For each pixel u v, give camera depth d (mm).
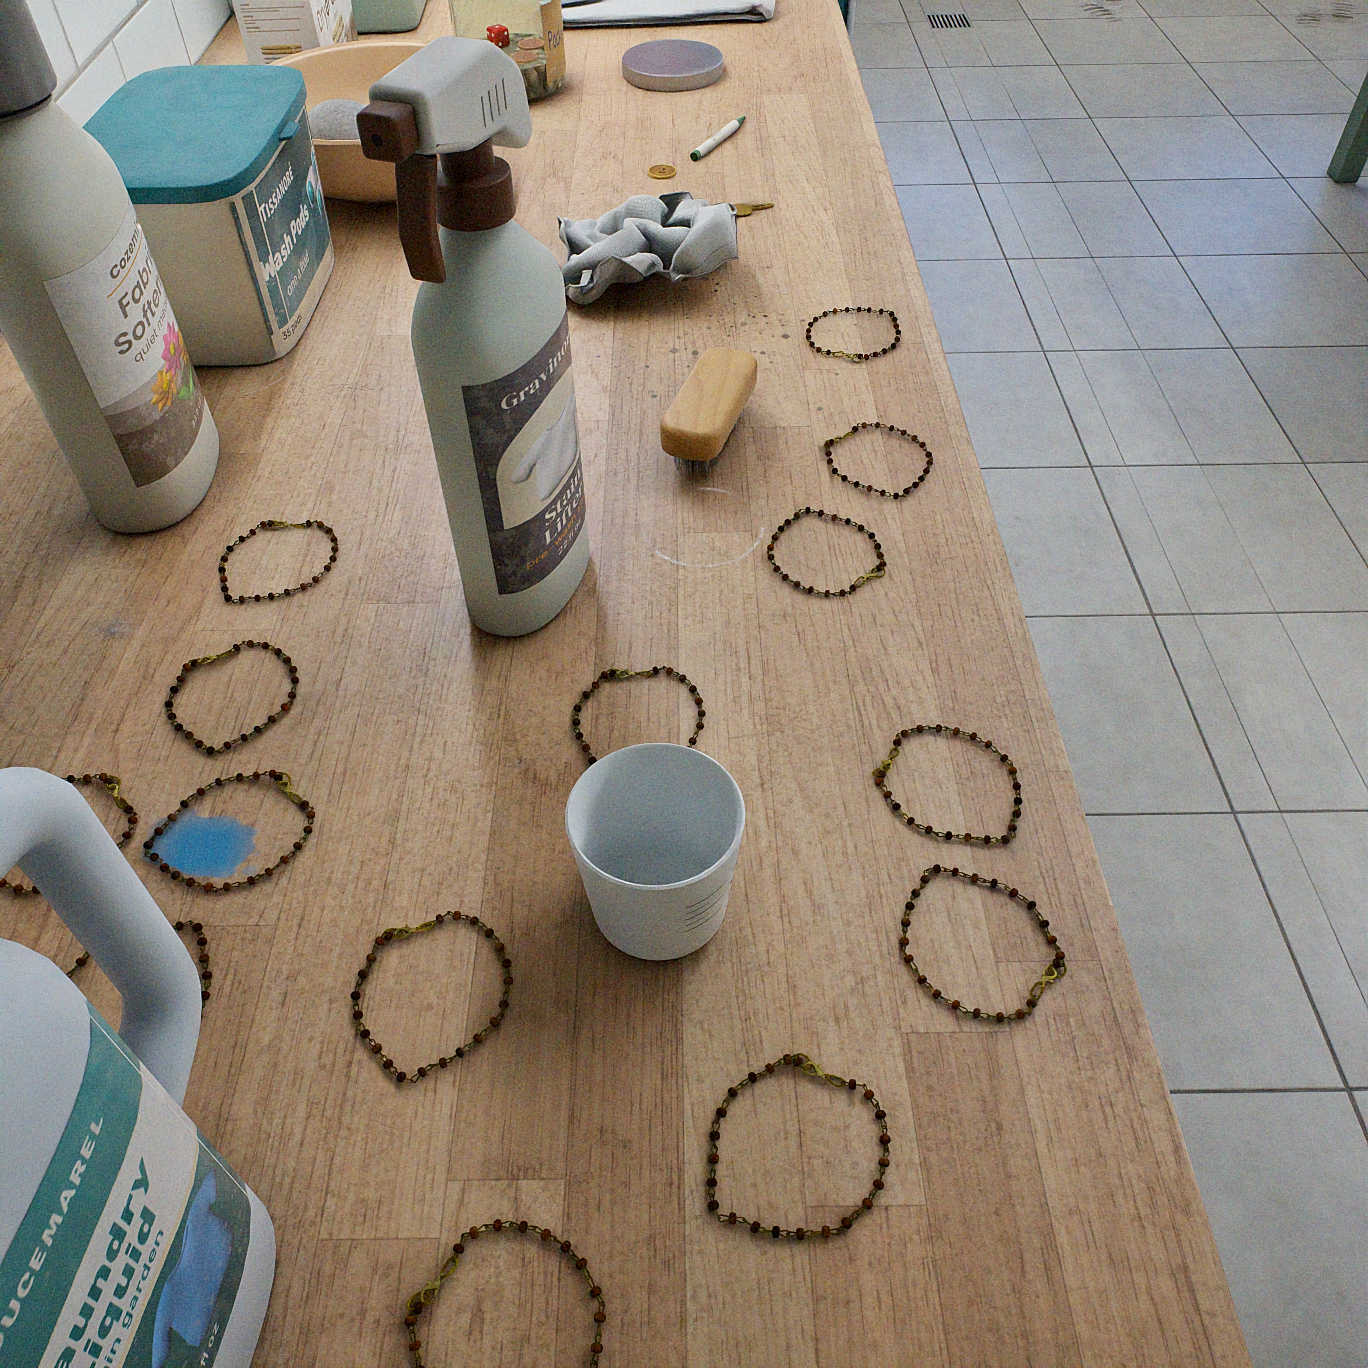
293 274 757
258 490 668
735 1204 395
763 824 503
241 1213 353
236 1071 430
